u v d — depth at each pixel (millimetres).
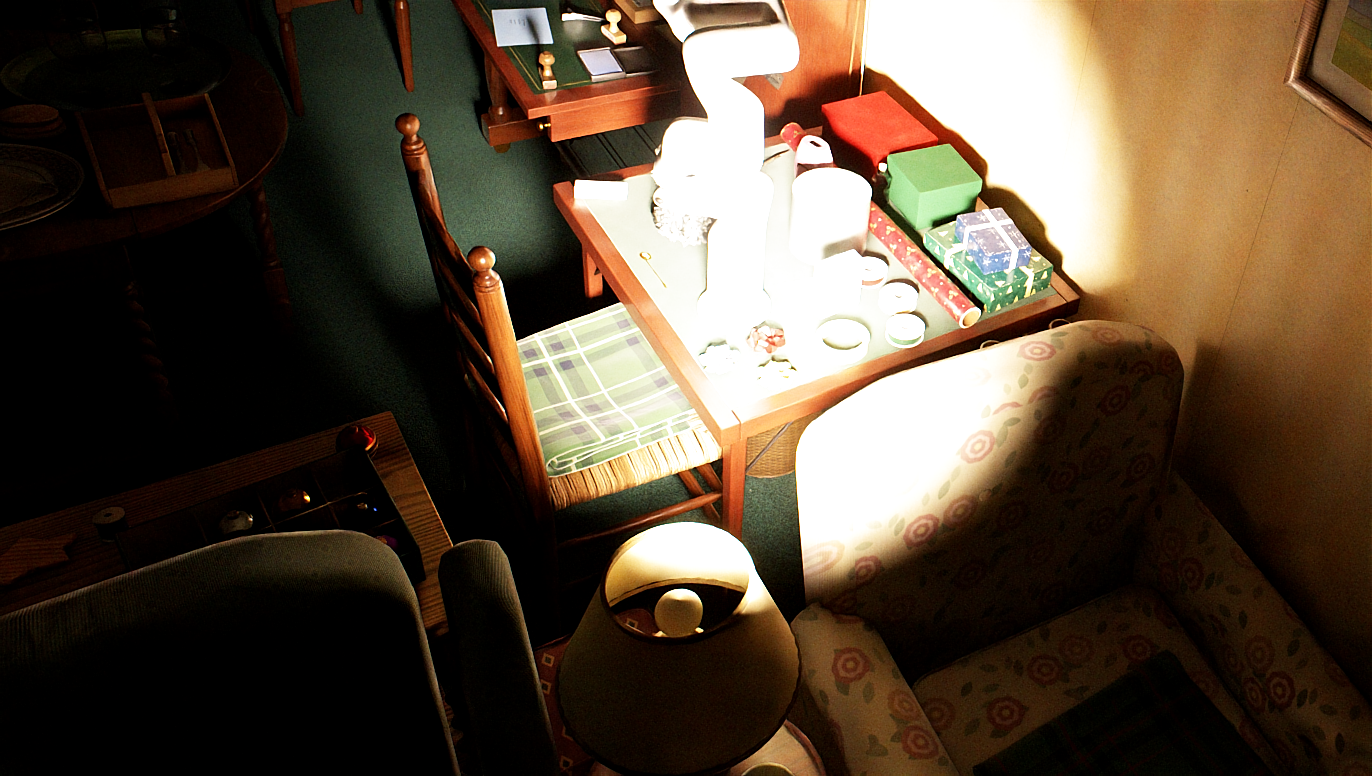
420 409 2804
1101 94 2469
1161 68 2319
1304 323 2201
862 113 2819
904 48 2975
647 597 2578
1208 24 2200
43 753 1221
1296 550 2362
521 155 3610
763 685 1568
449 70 3848
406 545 1743
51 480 2291
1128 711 2139
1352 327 2118
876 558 2029
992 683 2136
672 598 1544
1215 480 2493
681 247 2451
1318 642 2222
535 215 3422
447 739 1545
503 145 3582
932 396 2016
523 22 2817
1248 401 2362
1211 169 2284
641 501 2765
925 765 1858
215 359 2750
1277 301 2238
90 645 1230
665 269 2391
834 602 2029
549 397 2303
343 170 3366
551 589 2282
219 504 1657
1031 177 2716
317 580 1357
